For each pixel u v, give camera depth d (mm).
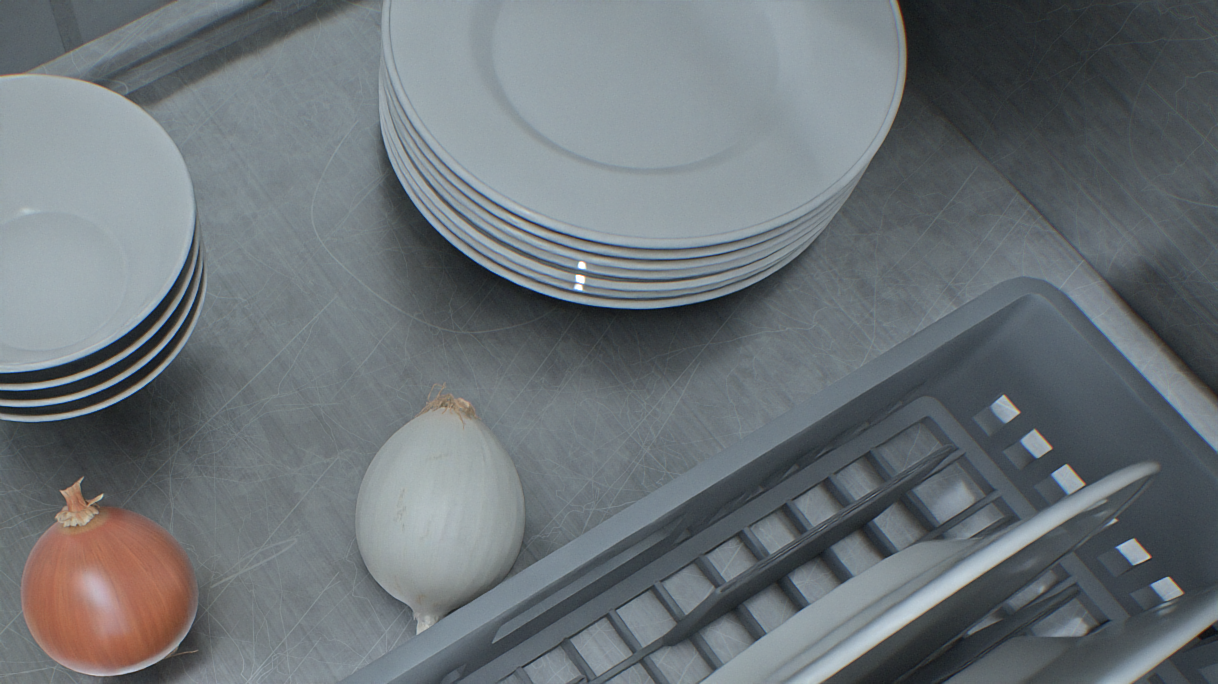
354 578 552
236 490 566
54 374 519
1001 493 559
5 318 528
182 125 633
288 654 541
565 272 556
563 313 598
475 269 606
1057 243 613
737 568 555
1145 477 325
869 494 474
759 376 587
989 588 412
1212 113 515
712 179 541
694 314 598
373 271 605
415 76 552
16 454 571
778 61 575
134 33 624
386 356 589
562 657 541
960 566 266
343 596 550
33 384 479
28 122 523
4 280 534
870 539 560
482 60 567
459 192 550
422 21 564
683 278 557
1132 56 532
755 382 586
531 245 550
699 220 529
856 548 559
